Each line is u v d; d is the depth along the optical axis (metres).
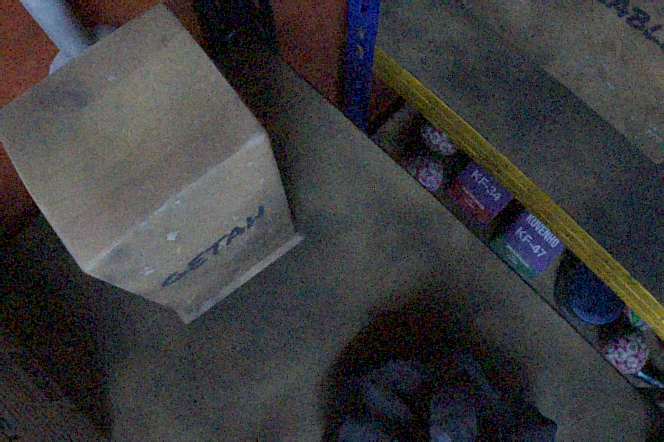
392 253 0.416
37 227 0.417
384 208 0.424
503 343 0.401
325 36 0.618
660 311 0.527
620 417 0.388
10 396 0.313
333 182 0.429
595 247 0.542
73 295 0.405
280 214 0.340
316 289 0.409
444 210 0.424
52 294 0.405
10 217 0.416
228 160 0.233
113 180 0.237
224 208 0.267
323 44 0.630
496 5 0.557
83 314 0.402
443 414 0.291
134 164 0.240
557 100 0.570
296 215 0.422
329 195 0.426
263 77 0.450
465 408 0.293
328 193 0.426
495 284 0.411
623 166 0.553
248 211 0.291
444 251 0.417
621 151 0.557
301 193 0.426
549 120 0.564
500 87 0.572
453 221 0.422
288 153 0.434
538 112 0.566
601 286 0.862
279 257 0.414
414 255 0.416
